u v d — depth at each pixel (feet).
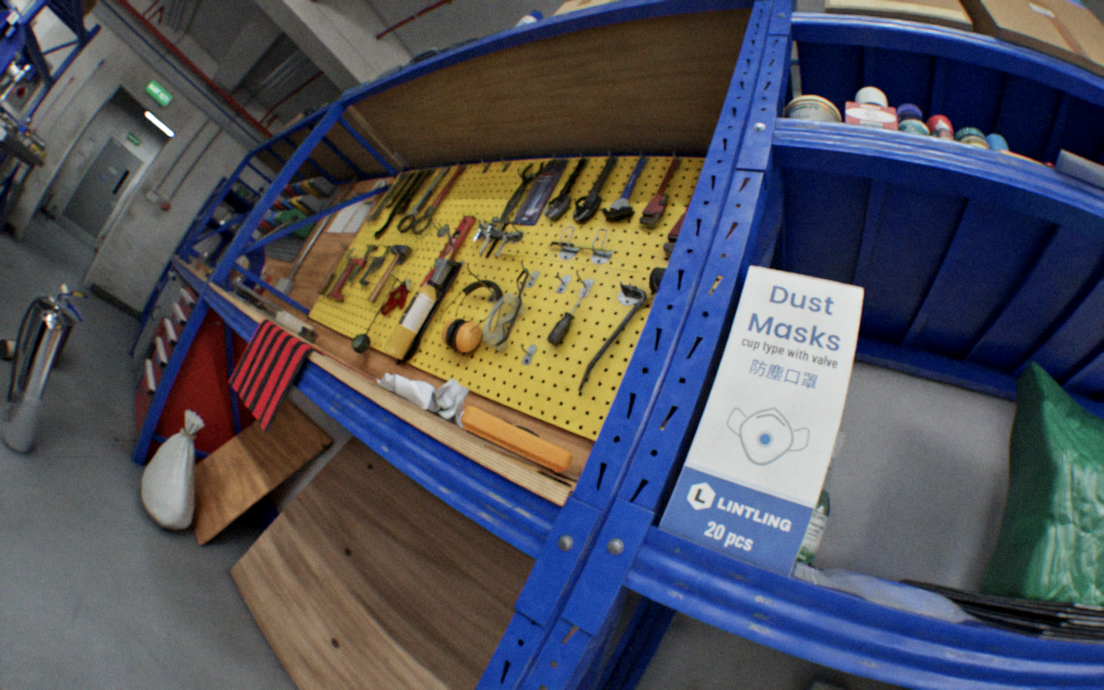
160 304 7.418
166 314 7.220
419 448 1.677
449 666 2.588
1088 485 0.664
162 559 2.859
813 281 1.253
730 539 1.045
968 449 2.049
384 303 5.256
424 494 3.917
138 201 10.320
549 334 3.654
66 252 10.791
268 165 9.730
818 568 1.770
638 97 3.817
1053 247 1.070
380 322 5.112
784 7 1.955
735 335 1.303
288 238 8.503
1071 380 1.461
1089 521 0.600
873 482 2.355
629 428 1.312
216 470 4.711
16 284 4.554
